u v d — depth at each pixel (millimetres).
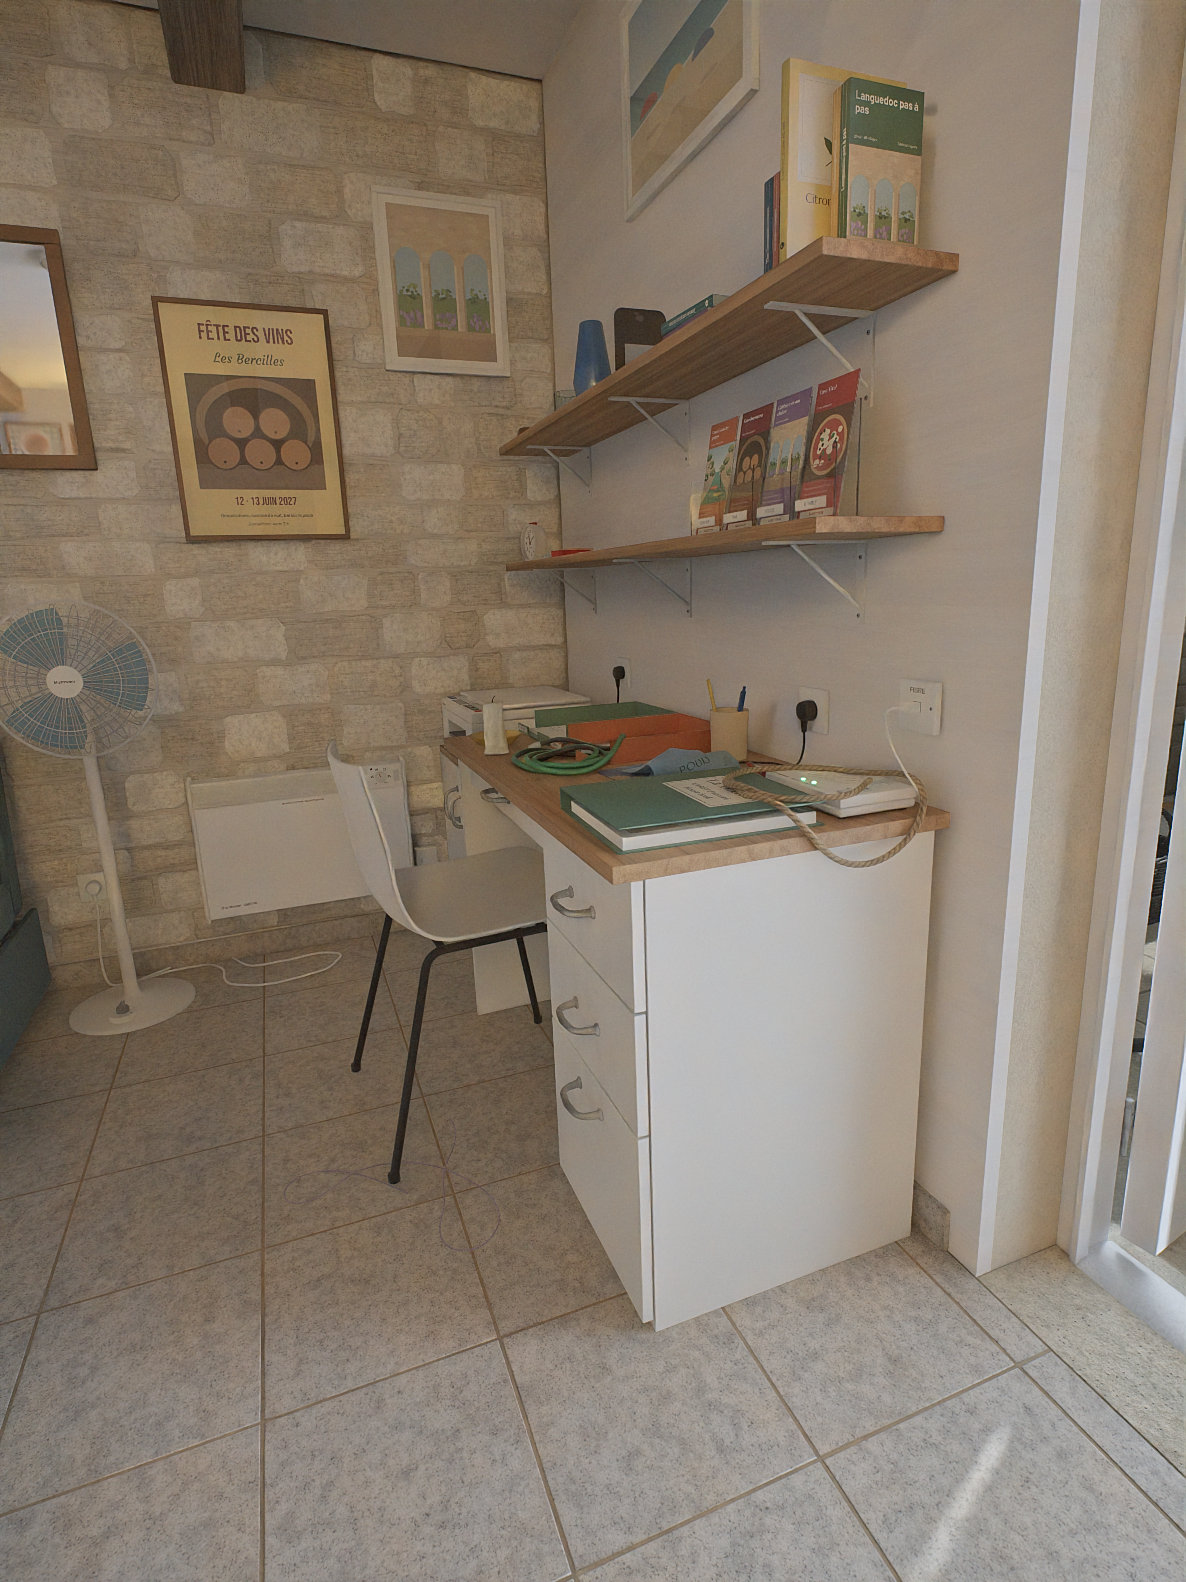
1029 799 1157
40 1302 1348
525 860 1996
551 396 2637
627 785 1325
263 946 2638
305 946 2686
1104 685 1165
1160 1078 1281
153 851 2478
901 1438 1084
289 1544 989
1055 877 1208
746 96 1509
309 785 2513
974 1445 1072
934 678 1262
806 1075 1257
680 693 2062
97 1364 1233
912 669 1303
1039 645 1106
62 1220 1526
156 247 2185
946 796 1267
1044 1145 1324
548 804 1375
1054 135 982
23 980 2136
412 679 2661
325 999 2331
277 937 2647
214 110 2181
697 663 1962
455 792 2525
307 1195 1567
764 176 1507
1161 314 1057
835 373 1390
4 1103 1896
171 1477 1070
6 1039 1971
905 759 1341
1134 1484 1020
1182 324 1027
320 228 2313
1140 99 989
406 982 2415
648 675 2227
